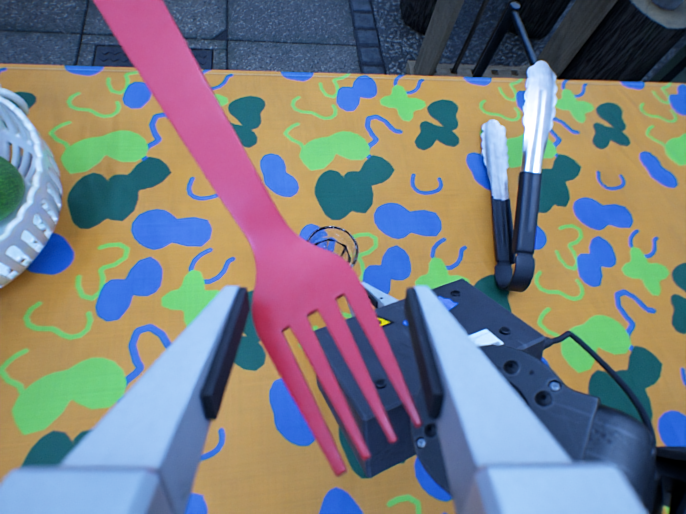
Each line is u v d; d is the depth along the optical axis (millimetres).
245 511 329
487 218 479
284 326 96
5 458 321
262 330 97
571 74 1444
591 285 461
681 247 502
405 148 504
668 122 592
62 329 365
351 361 87
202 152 100
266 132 485
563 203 504
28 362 351
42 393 343
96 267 392
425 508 348
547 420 133
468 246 460
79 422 338
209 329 79
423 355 77
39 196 324
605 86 605
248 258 417
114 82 483
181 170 448
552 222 490
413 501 349
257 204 101
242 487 335
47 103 459
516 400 64
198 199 436
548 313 439
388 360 85
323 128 499
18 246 316
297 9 1634
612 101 594
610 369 259
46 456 325
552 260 468
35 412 336
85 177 428
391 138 508
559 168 526
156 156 451
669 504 177
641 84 619
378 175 482
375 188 474
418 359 81
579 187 518
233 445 347
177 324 381
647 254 490
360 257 435
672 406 416
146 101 479
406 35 1663
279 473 343
